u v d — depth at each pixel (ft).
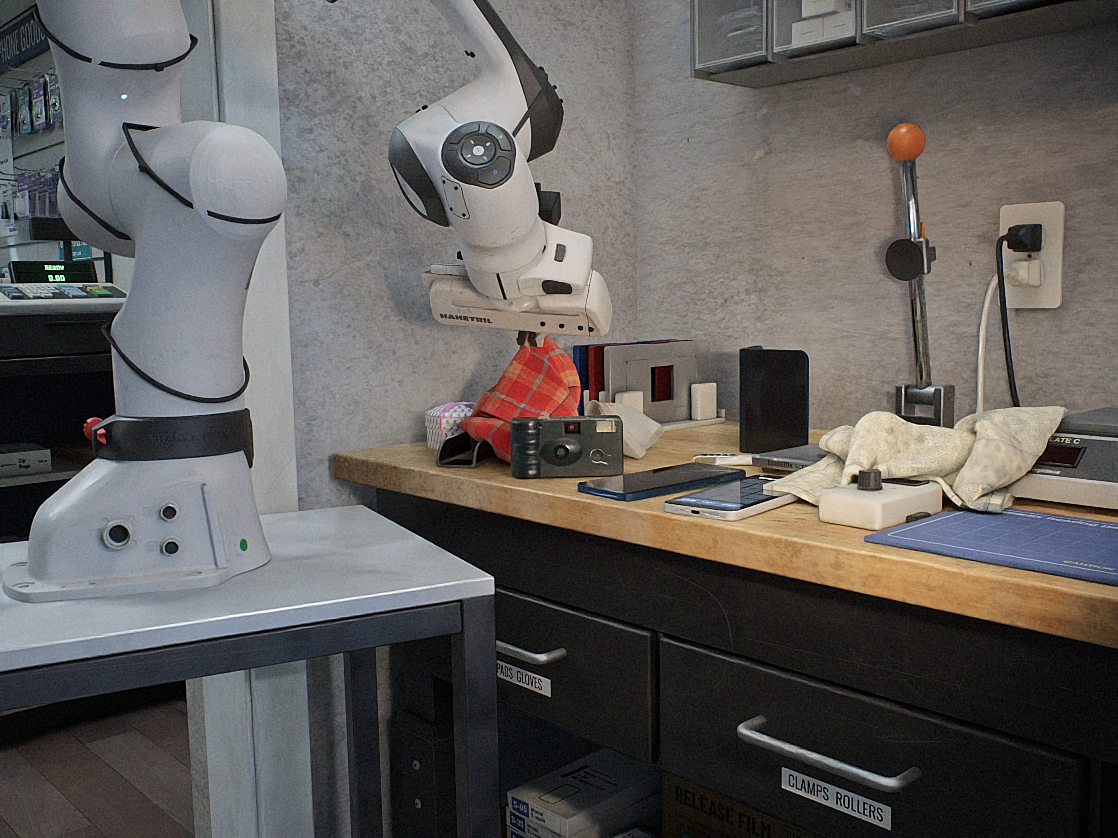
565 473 3.686
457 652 3.086
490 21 3.464
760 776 2.996
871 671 2.713
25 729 8.725
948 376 4.364
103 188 3.036
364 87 4.438
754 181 4.978
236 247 2.965
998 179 4.140
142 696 9.347
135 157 2.923
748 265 5.047
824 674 2.819
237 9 4.001
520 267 3.575
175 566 3.060
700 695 3.134
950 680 2.556
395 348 4.629
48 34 2.899
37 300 8.498
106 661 2.615
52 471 8.721
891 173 4.467
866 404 4.654
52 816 7.376
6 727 8.627
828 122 4.664
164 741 8.589
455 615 3.024
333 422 4.455
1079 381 3.987
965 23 3.750
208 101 4.039
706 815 4.233
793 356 3.990
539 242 3.584
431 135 3.415
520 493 3.524
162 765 8.146
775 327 4.967
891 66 4.423
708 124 5.144
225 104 3.998
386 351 4.600
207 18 3.984
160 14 2.917
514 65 3.528
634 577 3.303
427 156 3.412
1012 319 4.150
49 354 8.422
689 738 3.182
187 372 3.055
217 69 4.005
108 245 3.199
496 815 3.137
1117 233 3.843
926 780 2.616
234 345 3.163
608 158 5.382
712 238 5.190
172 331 3.023
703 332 5.284
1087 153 3.892
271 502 4.237
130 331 3.037
